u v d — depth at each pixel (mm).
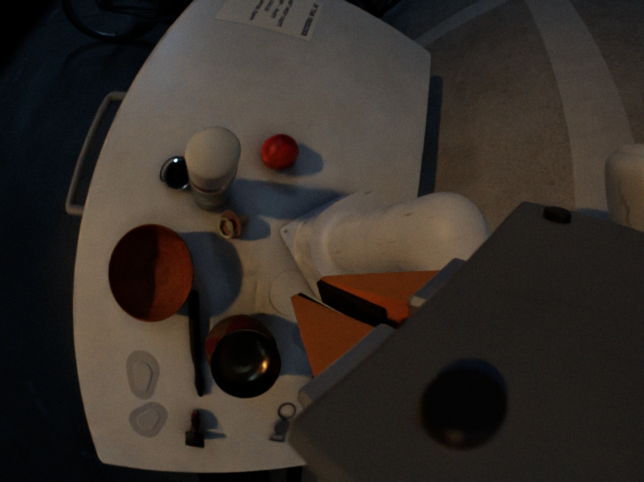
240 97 305
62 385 622
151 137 247
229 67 281
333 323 61
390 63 436
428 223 186
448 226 178
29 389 469
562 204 357
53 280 597
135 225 260
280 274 387
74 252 659
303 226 363
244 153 329
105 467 723
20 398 410
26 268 480
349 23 367
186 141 278
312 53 346
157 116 243
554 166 366
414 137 492
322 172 400
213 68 267
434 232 184
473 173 541
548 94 349
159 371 297
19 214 405
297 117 361
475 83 524
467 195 554
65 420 607
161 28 594
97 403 234
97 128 201
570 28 238
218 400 350
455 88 589
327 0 327
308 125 373
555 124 350
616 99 217
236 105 305
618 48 159
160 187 272
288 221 382
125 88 624
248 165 336
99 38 362
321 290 85
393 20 958
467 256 181
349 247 285
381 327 51
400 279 71
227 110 300
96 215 222
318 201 403
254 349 328
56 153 488
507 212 462
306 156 381
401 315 64
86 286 225
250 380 321
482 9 452
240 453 374
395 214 220
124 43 504
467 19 516
